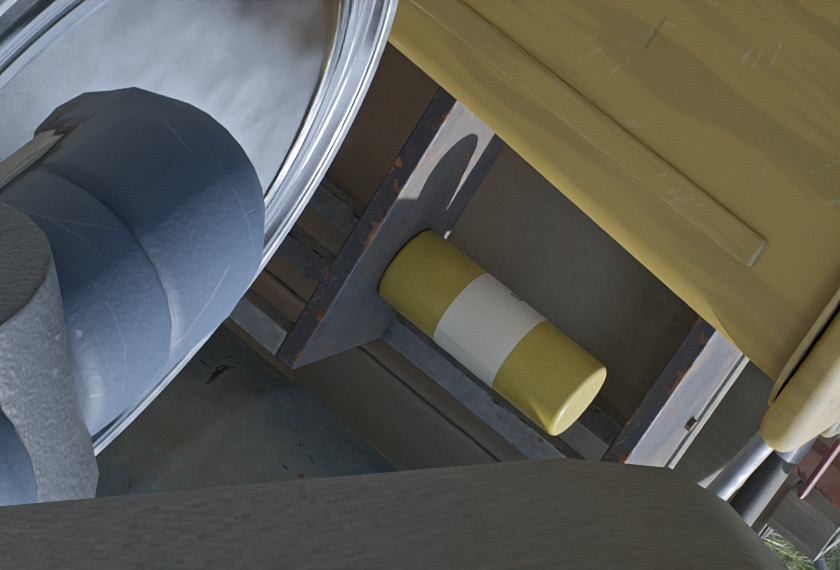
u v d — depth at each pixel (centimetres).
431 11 168.4
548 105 165.1
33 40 95.0
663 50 161.1
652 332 282.1
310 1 113.2
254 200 17.2
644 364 283.1
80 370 16.0
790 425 158.6
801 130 157.4
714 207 160.4
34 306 15.3
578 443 288.2
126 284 16.2
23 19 93.6
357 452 268.0
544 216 285.8
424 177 250.9
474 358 256.8
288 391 269.1
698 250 161.7
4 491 14.9
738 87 159.0
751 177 159.3
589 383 254.3
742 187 159.7
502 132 169.2
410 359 273.4
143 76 104.4
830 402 158.3
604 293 283.9
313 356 259.6
